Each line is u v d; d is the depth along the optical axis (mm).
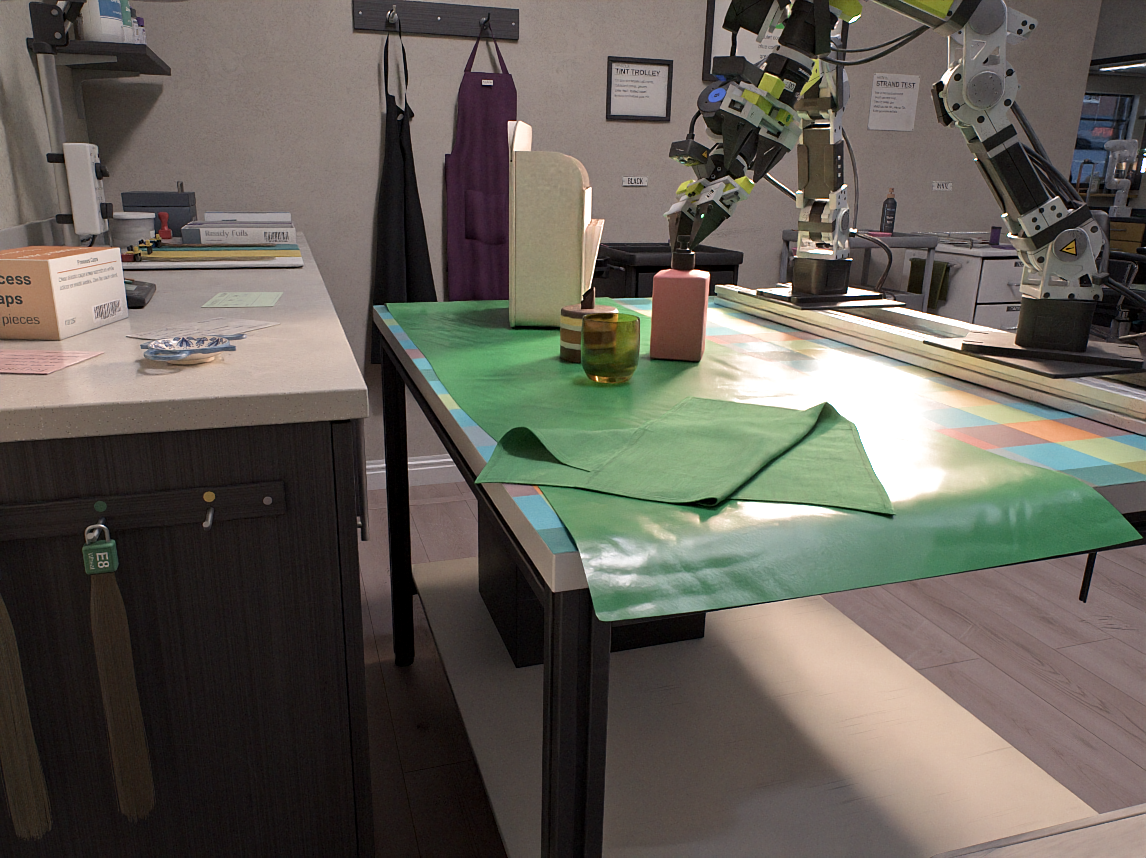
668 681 1496
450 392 1070
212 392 750
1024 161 1070
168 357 808
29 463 712
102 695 751
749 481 774
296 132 2622
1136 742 1726
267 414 756
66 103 2226
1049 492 764
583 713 699
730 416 977
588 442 851
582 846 735
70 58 1984
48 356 867
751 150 1272
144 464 740
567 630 660
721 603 614
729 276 2709
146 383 776
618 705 1426
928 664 1990
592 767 706
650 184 3019
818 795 1227
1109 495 793
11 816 792
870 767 1288
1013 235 1166
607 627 671
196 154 2555
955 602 2284
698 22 2909
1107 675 1959
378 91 2661
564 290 1478
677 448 857
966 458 854
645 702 1436
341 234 2747
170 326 1052
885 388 1137
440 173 2788
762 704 1436
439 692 1848
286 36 2541
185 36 2462
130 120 2479
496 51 2684
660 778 1256
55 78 1644
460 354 1292
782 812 1193
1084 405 1010
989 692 1886
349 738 878
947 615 2215
